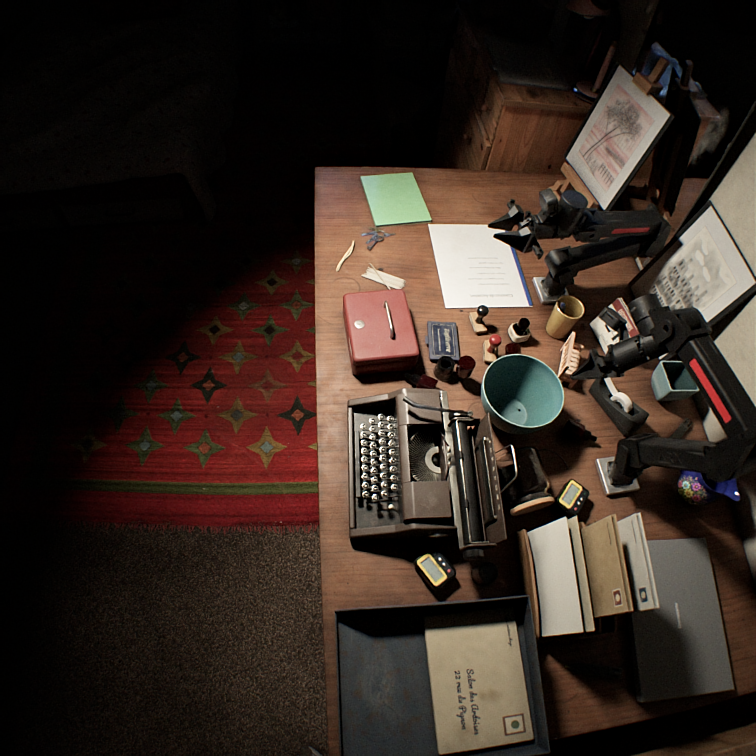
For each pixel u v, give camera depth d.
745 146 1.013
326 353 1.243
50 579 1.574
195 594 1.604
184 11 2.849
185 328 2.125
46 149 2.125
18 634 1.469
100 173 2.069
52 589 1.558
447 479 1.026
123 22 2.774
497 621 0.851
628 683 0.901
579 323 1.349
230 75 2.822
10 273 2.226
